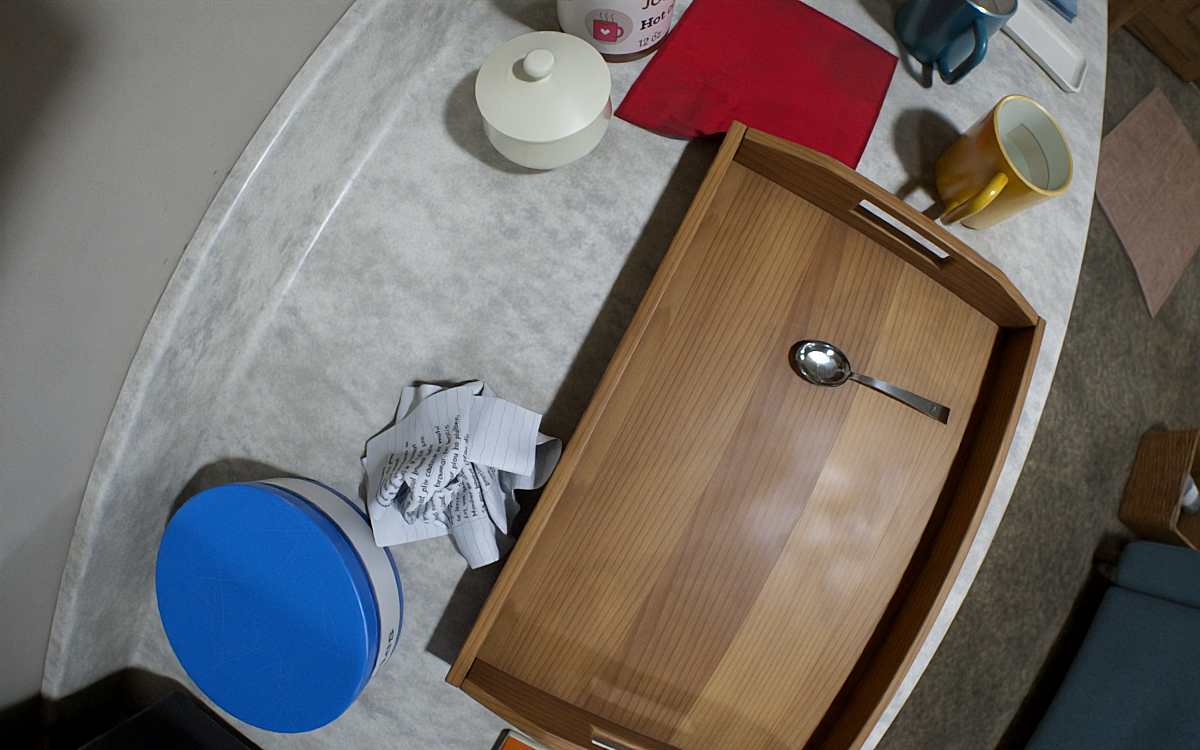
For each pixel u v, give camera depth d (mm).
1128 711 806
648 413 378
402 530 367
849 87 409
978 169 339
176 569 305
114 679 346
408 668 371
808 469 374
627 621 366
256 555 306
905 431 376
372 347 392
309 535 307
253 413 388
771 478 374
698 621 365
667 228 399
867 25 418
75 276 221
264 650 300
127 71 192
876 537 369
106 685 335
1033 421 384
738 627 365
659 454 376
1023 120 333
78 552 280
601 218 400
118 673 350
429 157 405
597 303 394
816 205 390
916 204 401
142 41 190
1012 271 396
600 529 372
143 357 292
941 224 400
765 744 355
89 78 173
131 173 229
